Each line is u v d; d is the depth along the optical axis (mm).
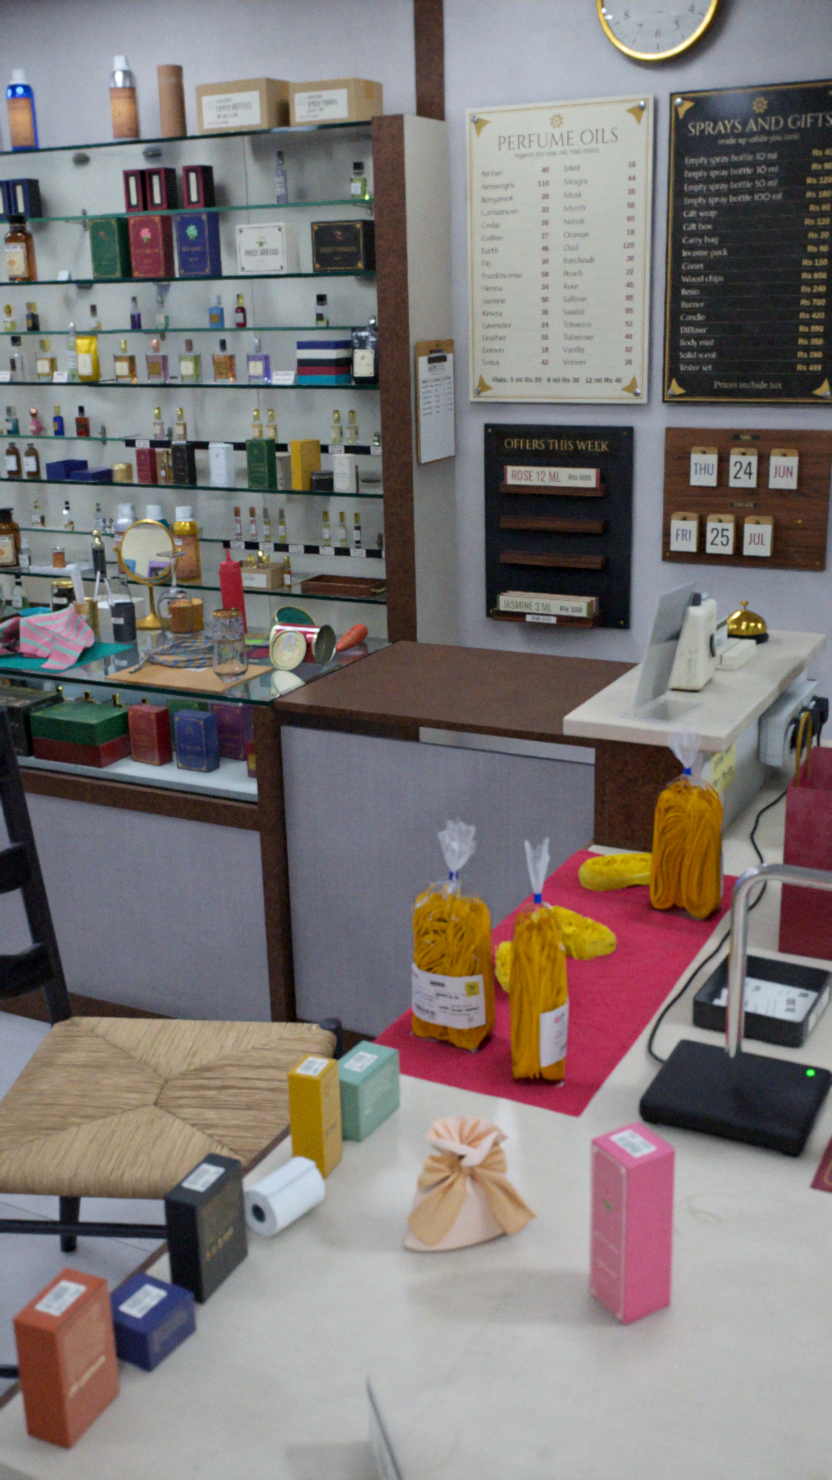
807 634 2362
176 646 3370
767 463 3784
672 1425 980
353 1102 1303
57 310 4690
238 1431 985
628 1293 1066
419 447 3966
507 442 4097
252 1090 2255
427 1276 1134
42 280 4684
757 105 3551
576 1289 1115
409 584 4079
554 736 2662
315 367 4054
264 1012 3161
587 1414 992
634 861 1865
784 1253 1149
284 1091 2252
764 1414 987
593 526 4005
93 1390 990
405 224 3786
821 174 3528
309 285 4255
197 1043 2399
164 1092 2265
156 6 4234
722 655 2153
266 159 4205
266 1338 1072
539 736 2676
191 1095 2248
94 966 3361
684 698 2021
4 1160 2094
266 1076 2294
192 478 4383
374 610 4463
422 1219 1151
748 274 3671
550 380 3986
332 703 2893
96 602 3488
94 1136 2143
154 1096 2256
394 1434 979
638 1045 1468
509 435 4089
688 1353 1045
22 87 4271
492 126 3863
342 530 4342
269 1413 1000
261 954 3119
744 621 2304
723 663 2156
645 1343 1056
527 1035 1380
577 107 3748
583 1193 1232
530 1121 1340
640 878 1842
